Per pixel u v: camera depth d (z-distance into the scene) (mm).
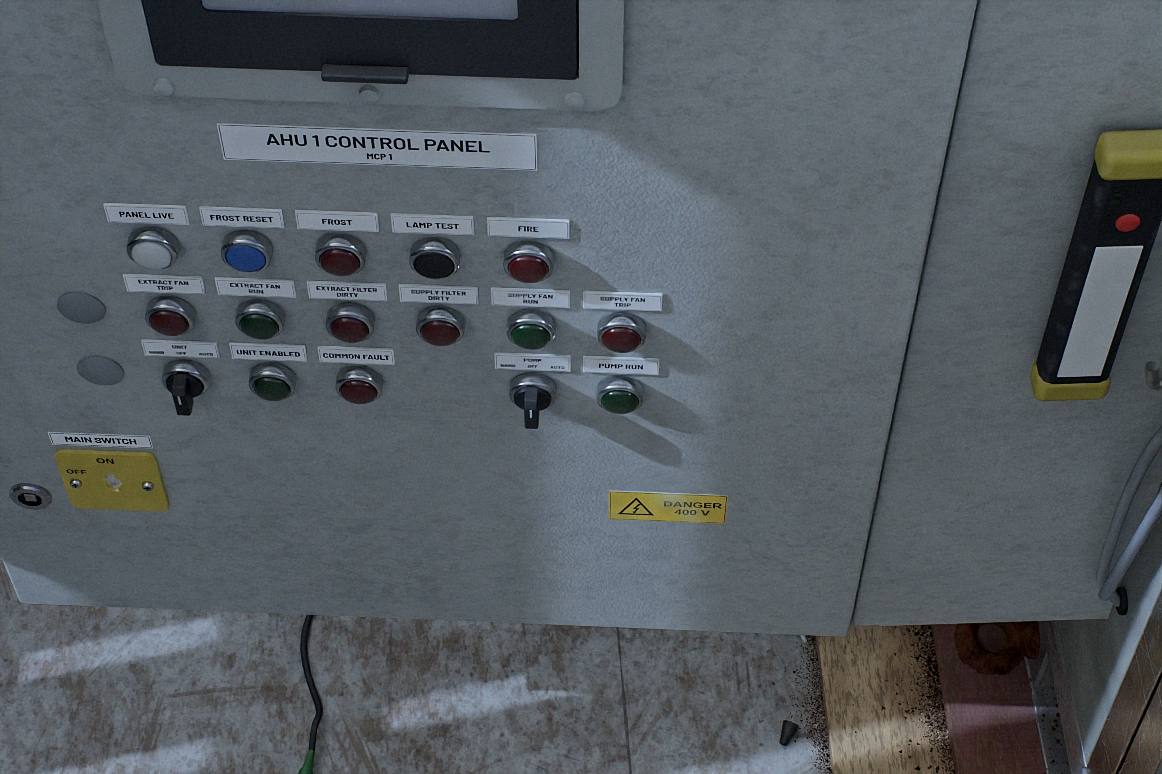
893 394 1289
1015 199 1164
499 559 1465
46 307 1260
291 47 1065
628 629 1860
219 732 1802
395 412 1330
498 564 1470
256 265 1203
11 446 1381
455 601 1514
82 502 1426
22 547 1483
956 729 1773
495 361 1279
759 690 1824
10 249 1218
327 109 1112
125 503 1424
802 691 1824
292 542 1460
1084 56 1077
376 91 1086
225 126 1126
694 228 1174
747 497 1388
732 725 1804
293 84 1087
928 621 1534
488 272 1214
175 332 1252
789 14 1042
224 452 1375
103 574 1507
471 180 1151
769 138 1113
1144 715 1467
